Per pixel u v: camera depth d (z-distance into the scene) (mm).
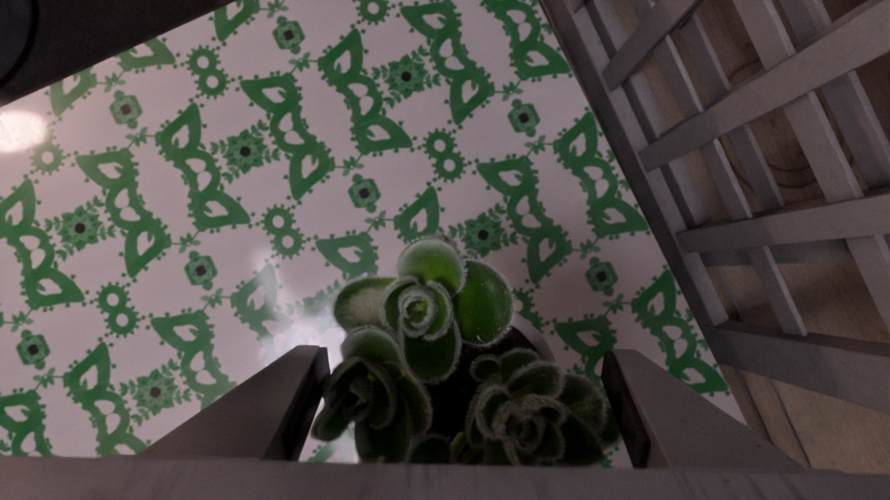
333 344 403
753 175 518
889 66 714
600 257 410
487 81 414
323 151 409
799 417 691
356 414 134
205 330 401
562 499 66
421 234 408
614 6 710
